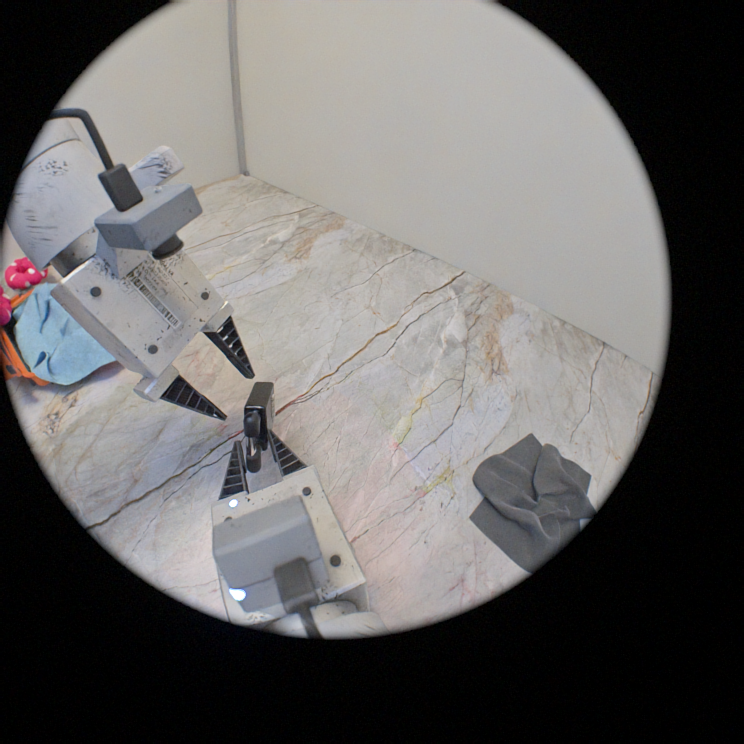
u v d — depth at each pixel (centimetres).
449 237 77.2
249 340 56.2
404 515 36.6
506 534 34.6
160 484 36.5
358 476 40.0
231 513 17.7
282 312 62.4
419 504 37.6
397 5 55.3
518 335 62.7
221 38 83.6
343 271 74.7
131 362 18.9
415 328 62.0
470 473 41.0
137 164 18.0
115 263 15.5
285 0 69.2
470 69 54.5
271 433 27.6
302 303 64.9
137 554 29.5
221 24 80.8
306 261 76.6
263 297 65.3
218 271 70.8
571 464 41.3
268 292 66.6
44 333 51.2
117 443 39.6
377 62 65.3
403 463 41.7
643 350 56.9
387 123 72.0
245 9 77.8
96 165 16.1
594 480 39.5
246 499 18.6
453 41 53.3
